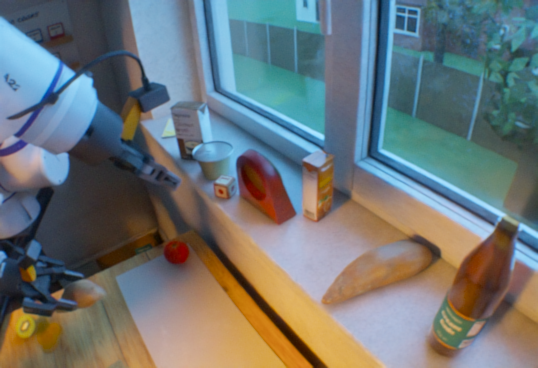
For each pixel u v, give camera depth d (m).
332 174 0.580
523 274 0.369
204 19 0.924
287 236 0.582
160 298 0.759
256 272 0.753
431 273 0.492
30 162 0.782
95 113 0.362
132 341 0.664
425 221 0.488
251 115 0.880
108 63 1.338
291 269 0.522
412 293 0.465
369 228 0.586
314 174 0.552
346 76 0.512
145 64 0.931
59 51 1.178
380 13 0.451
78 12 1.162
